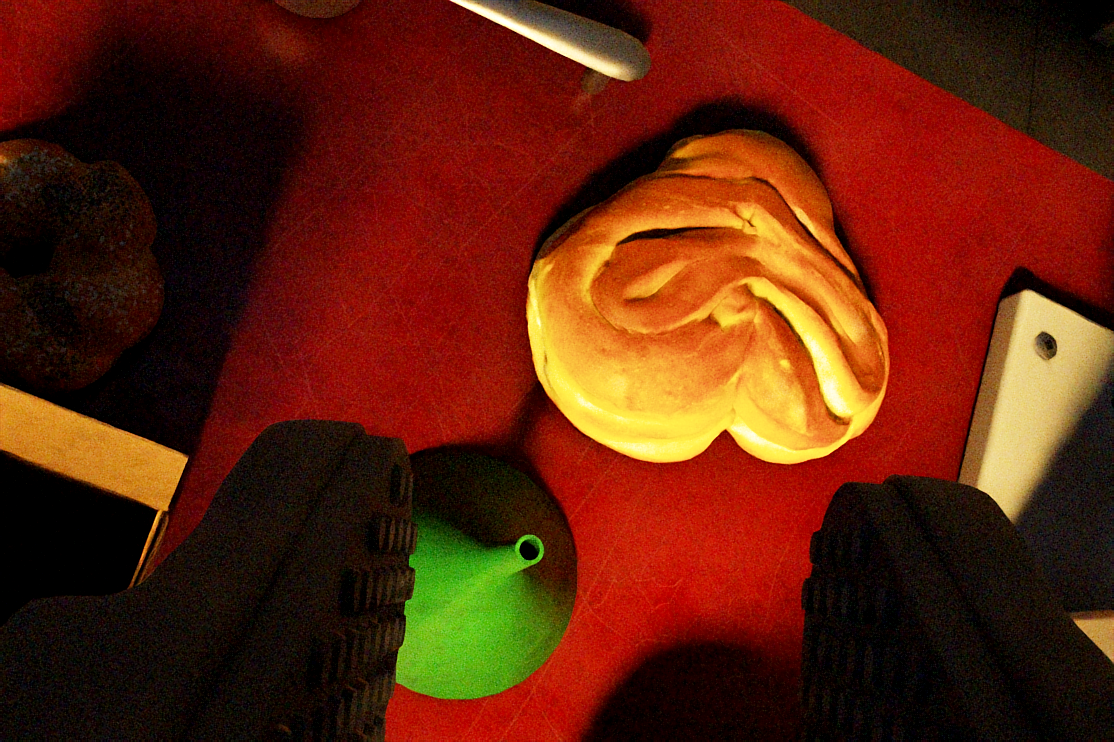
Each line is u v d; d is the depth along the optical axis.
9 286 0.396
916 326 0.533
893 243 0.539
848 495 0.090
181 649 0.059
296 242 0.455
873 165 0.545
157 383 0.428
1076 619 0.418
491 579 0.397
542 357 0.464
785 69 0.541
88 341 0.401
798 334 0.468
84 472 0.265
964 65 1.794
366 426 0.448
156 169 0.445
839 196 0.535
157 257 0.438
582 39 0.477
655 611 0.466
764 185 0.470
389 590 0.088
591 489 0.469
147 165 0.444
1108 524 0.516
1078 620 0.417
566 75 0.506
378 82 0.479
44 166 0.404
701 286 0.445
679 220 0.458
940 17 1.800
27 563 0.400
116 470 0.264
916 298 0.536
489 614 0.407
